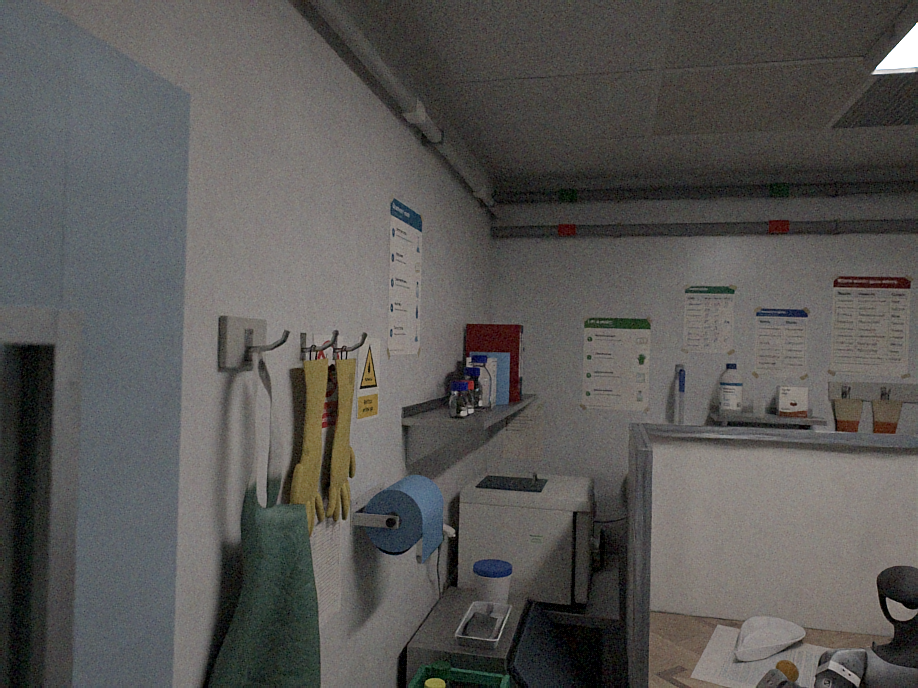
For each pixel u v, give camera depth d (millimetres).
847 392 2815
